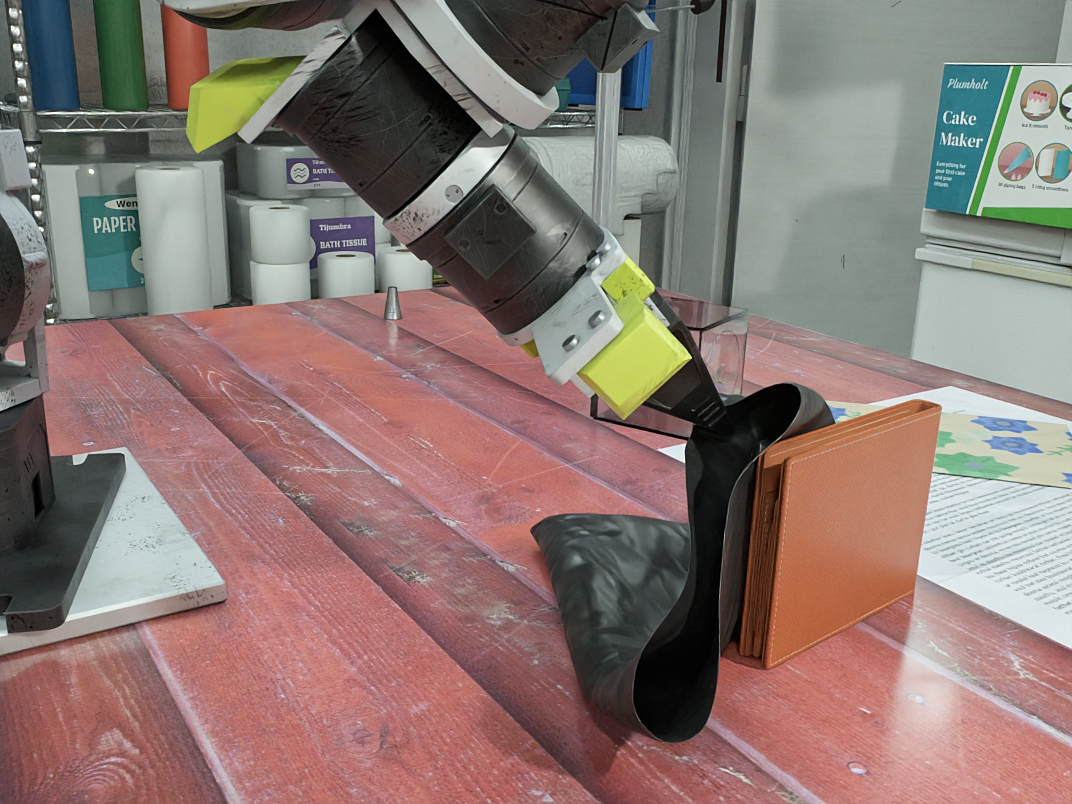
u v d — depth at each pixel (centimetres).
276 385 77.4
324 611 45.4
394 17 32.3
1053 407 76.8
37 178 164.7
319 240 212.9
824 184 246.3
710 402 39.6
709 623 37.8
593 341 31.1
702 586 36.6
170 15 175.3
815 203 247.7
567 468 62.5
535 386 78.7
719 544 39.0
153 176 178.8
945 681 41.3
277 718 37.9
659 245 269.0
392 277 210.8
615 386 31.7
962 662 42.7
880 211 248.1
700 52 245.8
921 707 39.5
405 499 57.4
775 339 94.8
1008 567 51.1
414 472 61.3
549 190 36.3
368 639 43.2
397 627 44.2
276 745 36.3
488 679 40.6
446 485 59.5
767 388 39.7
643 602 44.6
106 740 36.4
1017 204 107.4
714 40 241.4
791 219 248.9
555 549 47.4
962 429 70.9
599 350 31.3
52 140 207.5
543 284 36.0
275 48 227.2
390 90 33.4
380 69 33.3
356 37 32.8
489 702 39.1
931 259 119.3
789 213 248.5
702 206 253.0
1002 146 107.9
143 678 40.1
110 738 36.5
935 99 240.2
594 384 31.7
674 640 35.9
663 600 45.5
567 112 218.4
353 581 48.1
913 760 36.4
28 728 36.9
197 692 39.3
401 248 216.6
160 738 36.6
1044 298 109.2
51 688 39.3
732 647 43.3
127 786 34.1
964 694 40.4
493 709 38.7
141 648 42.2
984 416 73.7
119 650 42.0
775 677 41.2
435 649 42.6
